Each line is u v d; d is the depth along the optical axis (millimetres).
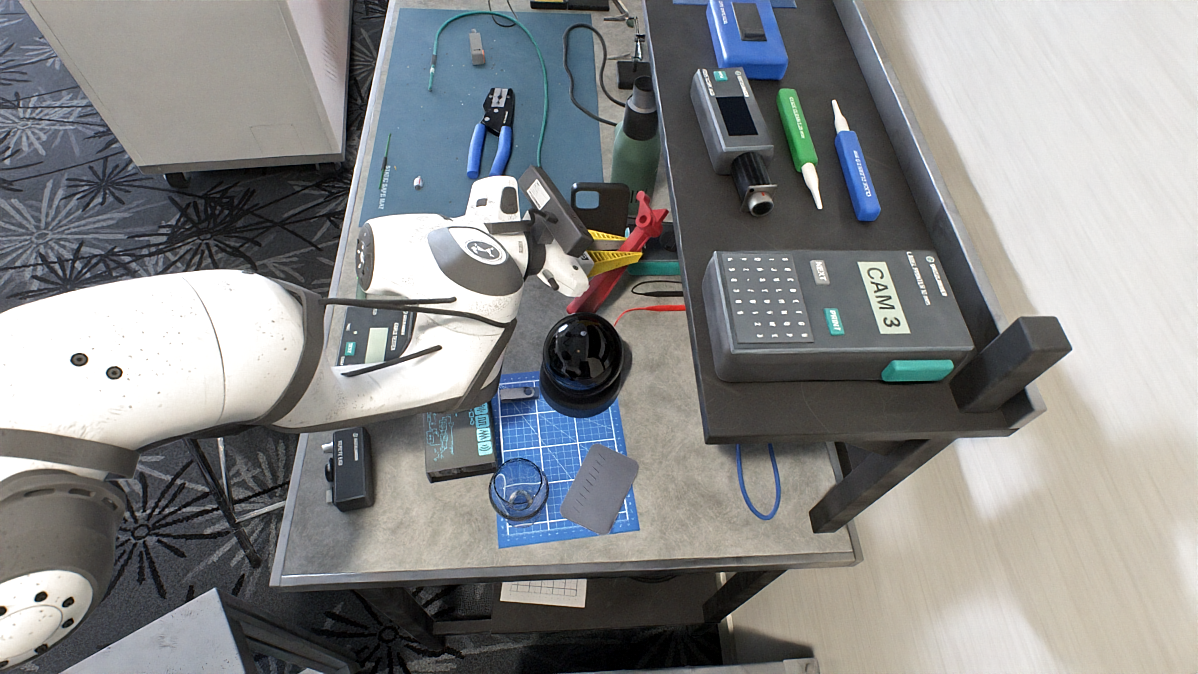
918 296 531
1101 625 495
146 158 2056
